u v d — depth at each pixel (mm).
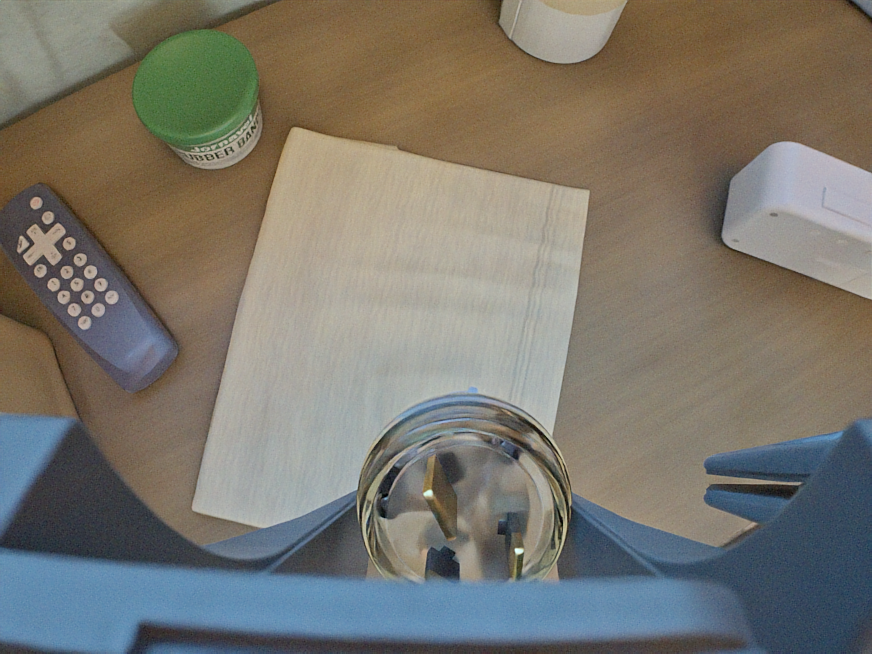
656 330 412
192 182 414
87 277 379
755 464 108
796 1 472
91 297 374
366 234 409
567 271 412
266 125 424
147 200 410
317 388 389
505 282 408
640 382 405
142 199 410
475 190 420
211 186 414
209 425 386
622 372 406
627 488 392
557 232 417
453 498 115
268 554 82
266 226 406
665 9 461
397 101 432
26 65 388
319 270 403
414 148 426
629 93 444
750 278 423
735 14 465
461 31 446
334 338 395
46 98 426
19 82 398
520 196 422
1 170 409
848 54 466
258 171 418
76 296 375
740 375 410
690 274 421
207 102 364
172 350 378
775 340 416
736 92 450
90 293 374
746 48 459
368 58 438
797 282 425
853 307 424
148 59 366
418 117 431
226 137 377
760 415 406
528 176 427
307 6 444
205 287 401
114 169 413
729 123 445
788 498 104
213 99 364
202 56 369
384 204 413
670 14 460
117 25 400
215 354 394
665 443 399
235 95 365
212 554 63
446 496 110
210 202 412
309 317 397
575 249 416
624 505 390
